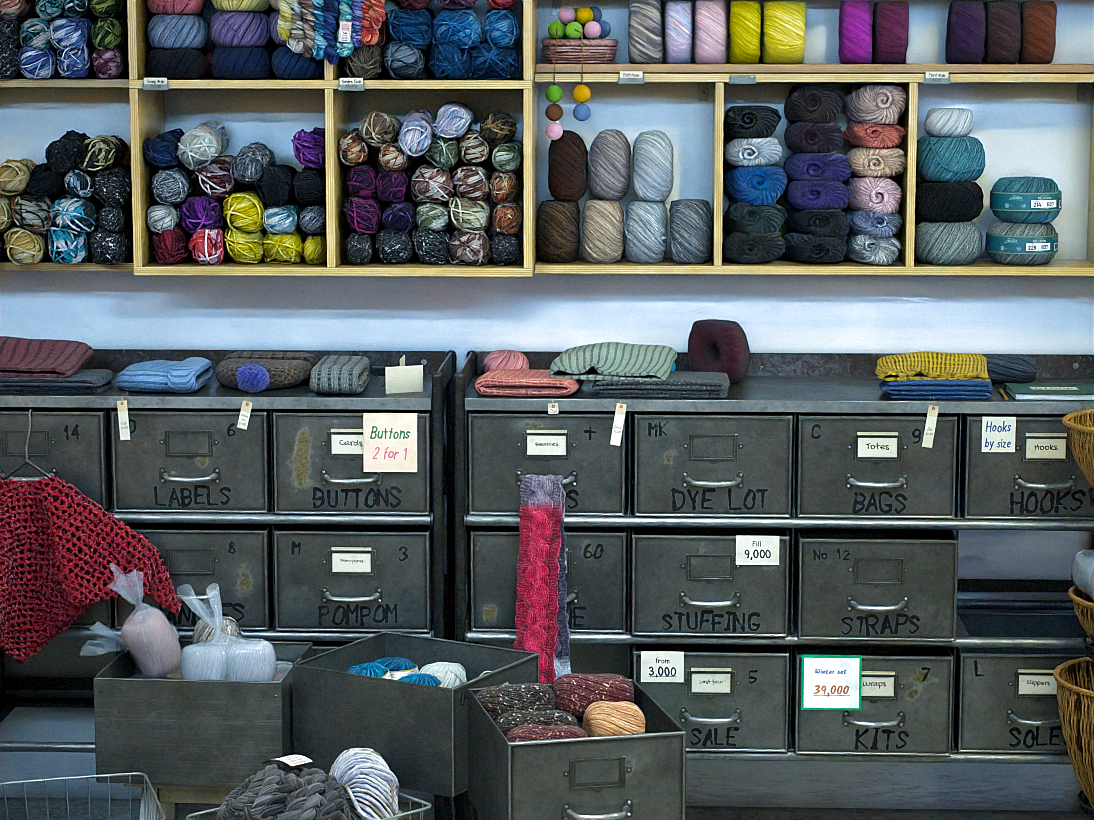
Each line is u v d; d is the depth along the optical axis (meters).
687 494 5.285
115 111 5.617
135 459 5.326
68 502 5.262
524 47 5.261
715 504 5.286
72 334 5.697
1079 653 5.695
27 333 5.701
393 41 5.320
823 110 5.378
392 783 4.802
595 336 5.648
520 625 5.302
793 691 5.403
